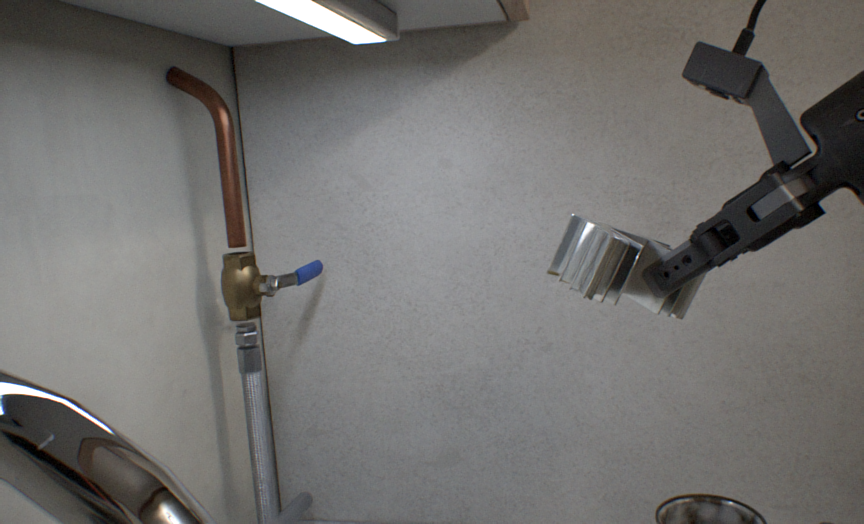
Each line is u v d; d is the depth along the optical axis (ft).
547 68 2.213
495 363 2.403
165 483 0.537
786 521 2.325
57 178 1.563
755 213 1.309
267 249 2.473
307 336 2.503
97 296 1.680
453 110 2.284
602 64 2.184
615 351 2.327
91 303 1.659
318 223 2.426
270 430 2.588
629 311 2.297
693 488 2.359
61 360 1.557
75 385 1.598
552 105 2.230
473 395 2.435
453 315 2.399
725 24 2.107
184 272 2.055
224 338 2.274
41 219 1.512
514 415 2.422
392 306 2.431
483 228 2.332
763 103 1.404
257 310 2.077
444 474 2.503
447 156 2.312
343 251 2.427
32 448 0.514
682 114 2.169
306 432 2.567
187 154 2.091
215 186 2.248
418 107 2.302
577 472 2.418
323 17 1.507
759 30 2.094
